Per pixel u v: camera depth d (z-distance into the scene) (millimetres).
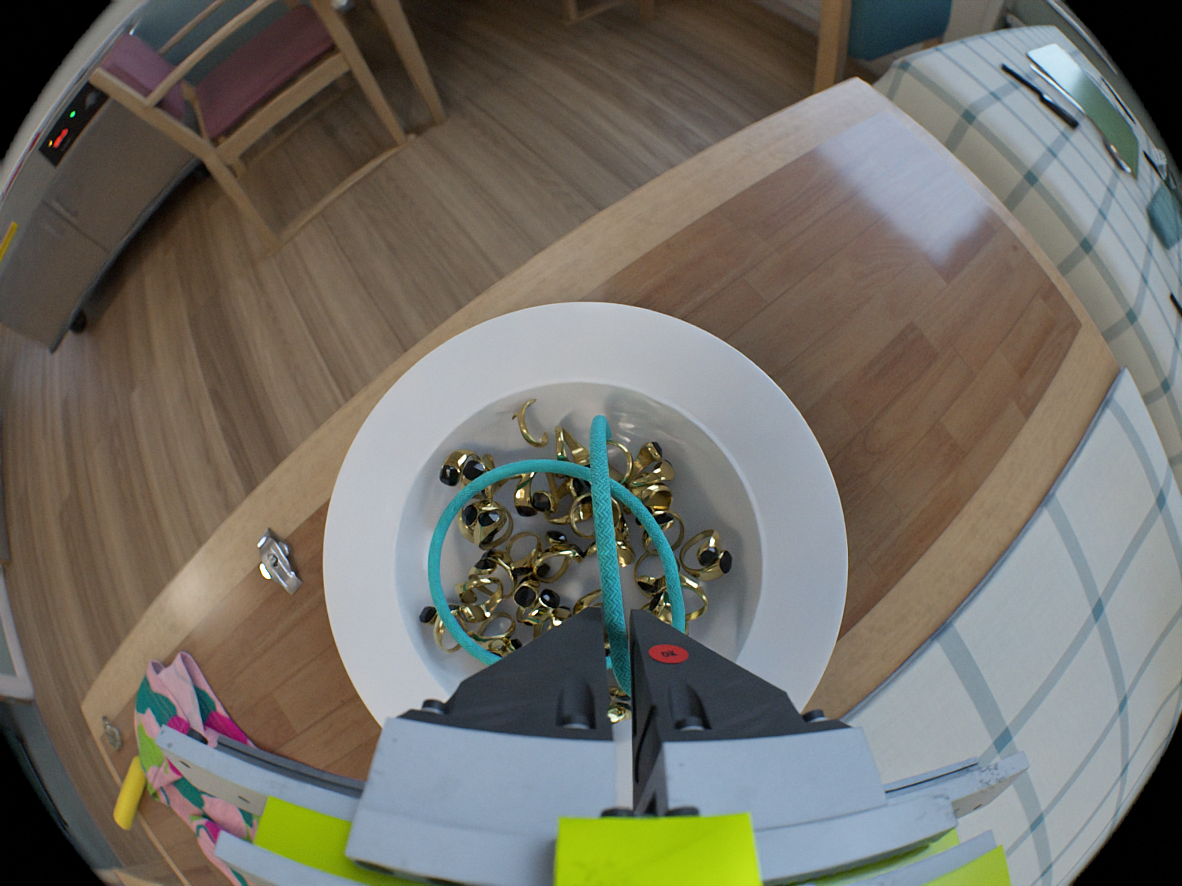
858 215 266
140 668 254
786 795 72
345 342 1130
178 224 1359
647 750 101
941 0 437
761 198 274
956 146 318
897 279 255
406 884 59
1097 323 278
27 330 976
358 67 927
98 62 508
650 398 222
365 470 225
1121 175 251
